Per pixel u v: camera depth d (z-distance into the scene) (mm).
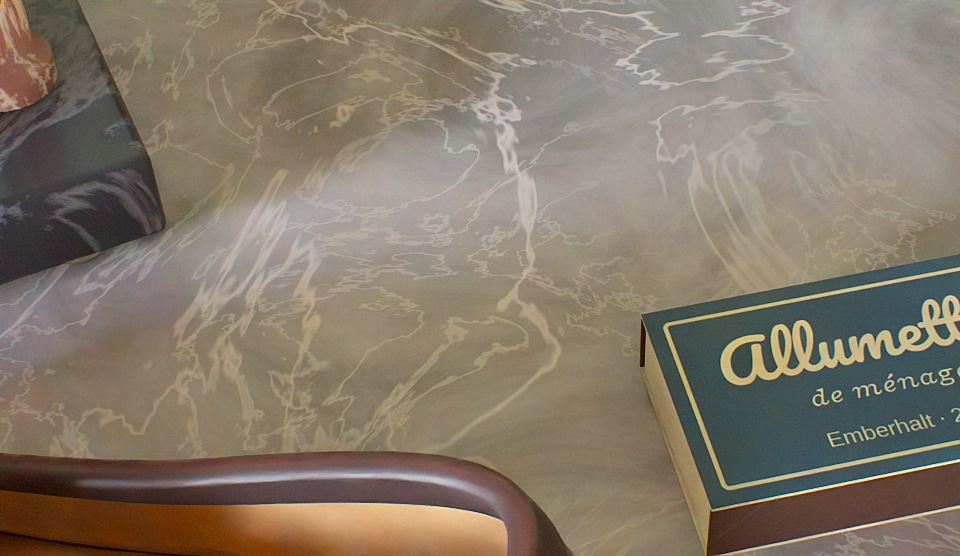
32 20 529
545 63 570
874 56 565
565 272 508
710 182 530
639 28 580
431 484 358
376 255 515
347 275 510
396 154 544
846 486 429
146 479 379
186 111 561
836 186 526
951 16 577
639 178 532
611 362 484
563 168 537
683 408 444
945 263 474
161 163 546
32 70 499
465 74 568
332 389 482
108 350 495
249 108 561
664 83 561
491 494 349
